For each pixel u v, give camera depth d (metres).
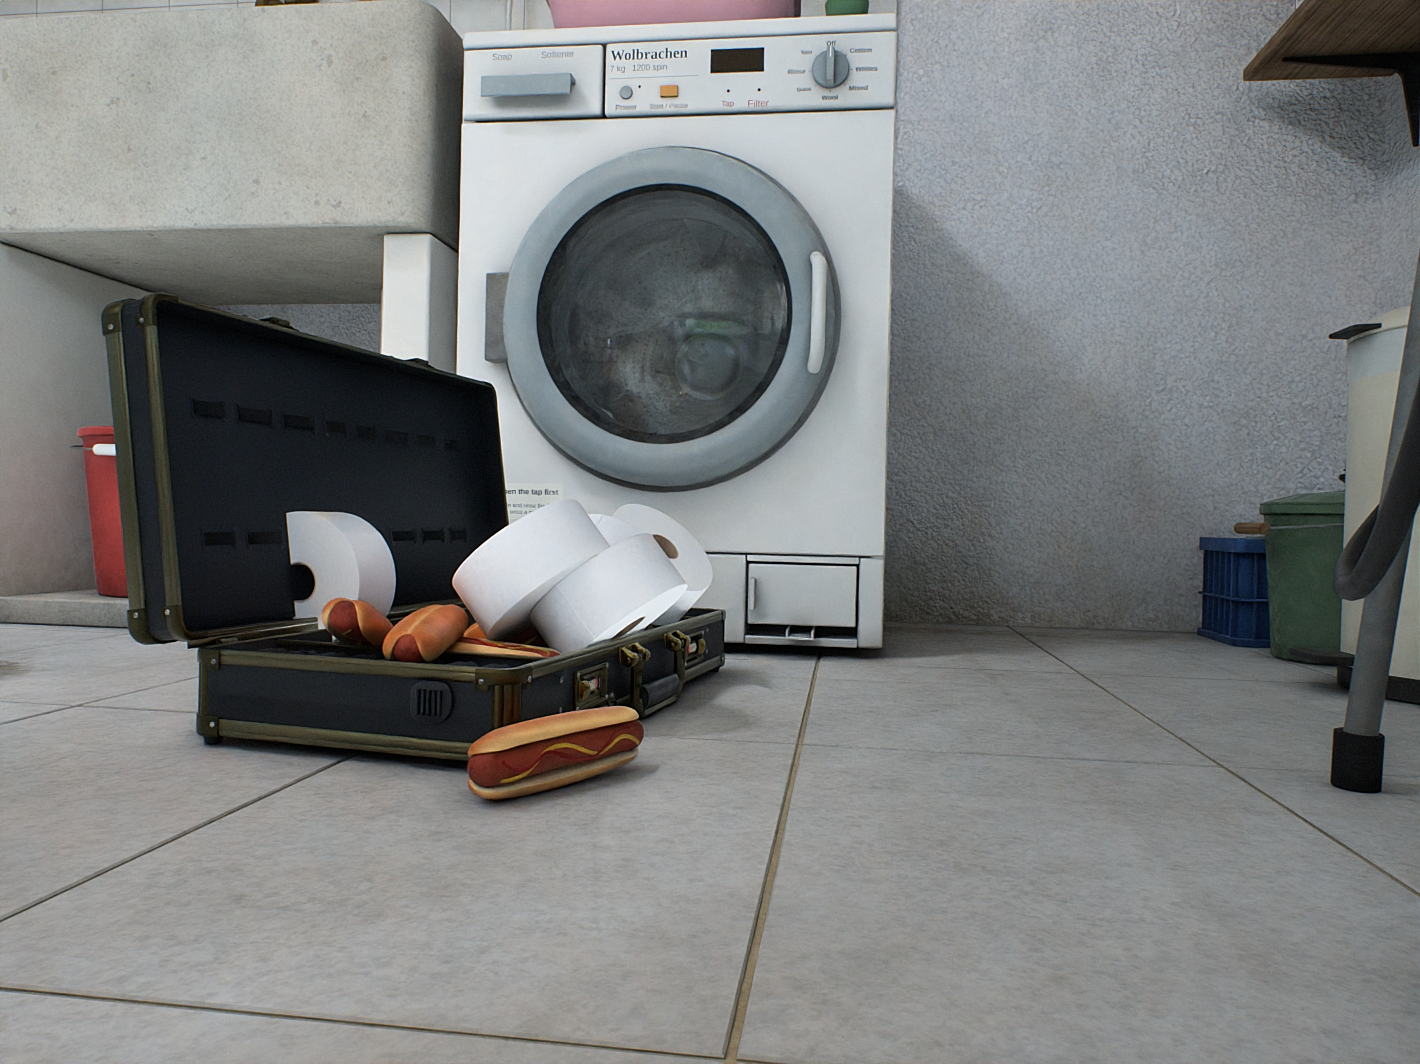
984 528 1.909
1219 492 1.850
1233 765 0.804
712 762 0.774
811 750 0.823
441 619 0.814
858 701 1.053
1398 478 0.490
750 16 1.458
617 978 0.408
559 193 1.390
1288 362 1.832
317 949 0.428
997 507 1.905
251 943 0.432
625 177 1.370
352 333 2.080
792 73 1.376
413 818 0.615
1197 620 1.856
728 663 1.313
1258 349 1.839
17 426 1.601
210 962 0.413
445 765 0.747
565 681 0.798
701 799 0.671
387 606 0.986
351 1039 0.356
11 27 1.501
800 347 1.338
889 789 0.707
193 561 0.845
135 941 0.432
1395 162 1.773
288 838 0.572
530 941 0.441
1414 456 0.475
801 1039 0.363
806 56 1.373
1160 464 1.864
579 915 0.471
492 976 0.407
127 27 1.475
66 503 1.705
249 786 0.678
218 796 0.653
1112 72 1.871
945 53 1.912
